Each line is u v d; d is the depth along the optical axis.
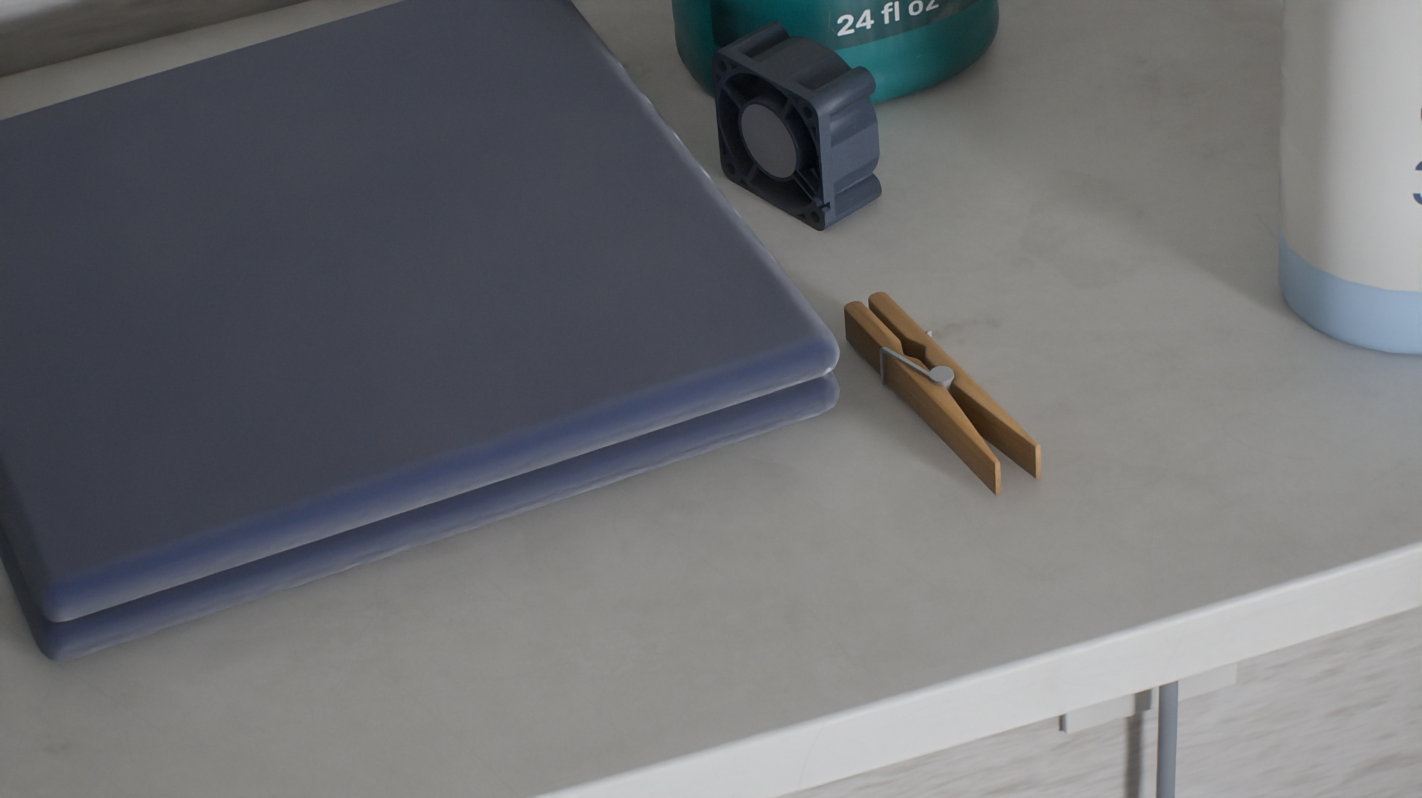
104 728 0.767
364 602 0.794
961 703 0.763
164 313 0.846
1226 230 0.882
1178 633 0.772
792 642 0.773
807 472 0.819
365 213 0.873
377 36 0.939
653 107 0.905
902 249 0.886
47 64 0.990
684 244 0.853
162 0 0.990
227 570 0.789
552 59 0.923
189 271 0.860
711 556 0.798
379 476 0.791
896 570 0.790
